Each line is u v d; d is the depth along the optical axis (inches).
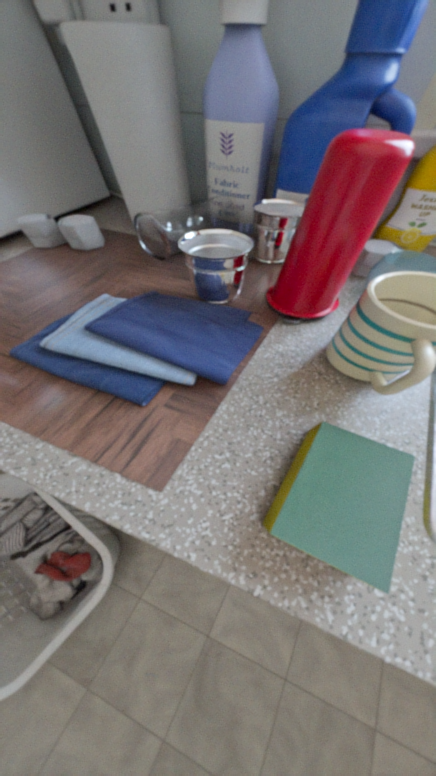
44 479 6.89
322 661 26.18
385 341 6.90
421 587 5.55
